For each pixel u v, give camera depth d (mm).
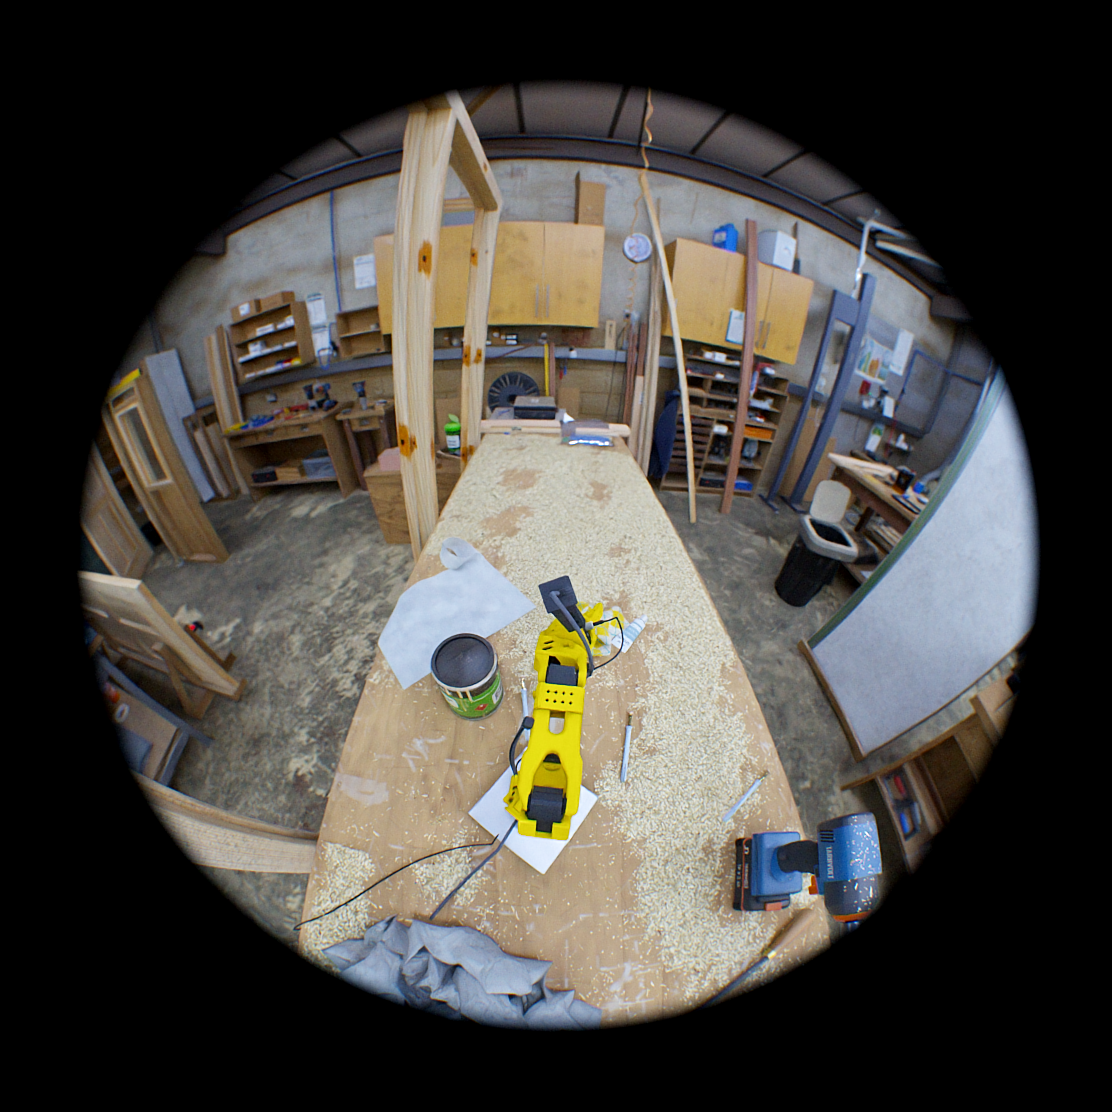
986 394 1601
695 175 1449
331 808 356
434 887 296
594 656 639
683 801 410
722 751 472
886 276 1699
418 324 614
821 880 174
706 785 425
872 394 2616
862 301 1663
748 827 363
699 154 1327
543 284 1976
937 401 2394
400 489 2009
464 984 173
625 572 848
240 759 945
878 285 1795
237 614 1611
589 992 188
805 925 203
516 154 1384
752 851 301
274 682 1303
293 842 261
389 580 1992
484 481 1234
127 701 752
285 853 234
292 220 1457
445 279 1897
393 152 1248
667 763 461
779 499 3282
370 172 1343
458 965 207
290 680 1333
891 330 2077
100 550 1153
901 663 997
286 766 992
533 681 588
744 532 2652
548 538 956
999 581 589
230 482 2867
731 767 447
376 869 300
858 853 160
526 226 1672
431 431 817
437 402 2796
